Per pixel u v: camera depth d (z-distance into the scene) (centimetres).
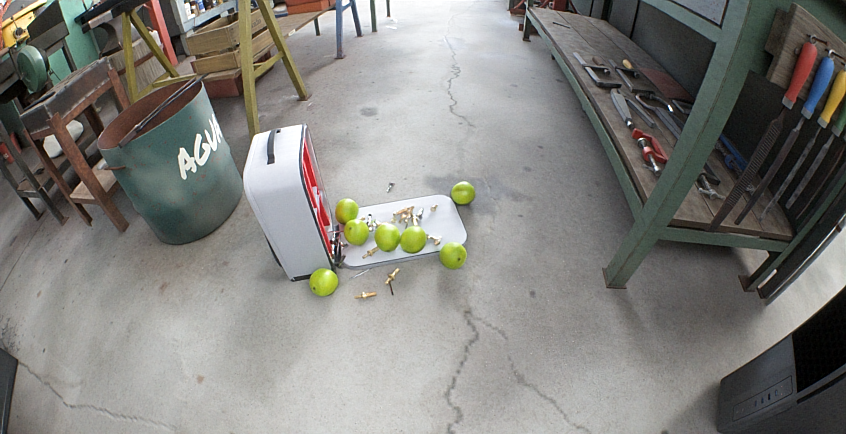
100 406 54.3
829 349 25.1
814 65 22.6
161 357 66.5
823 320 28.9
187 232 88.2
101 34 213.2
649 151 70.9
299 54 201.4
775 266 63.8
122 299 77.1
